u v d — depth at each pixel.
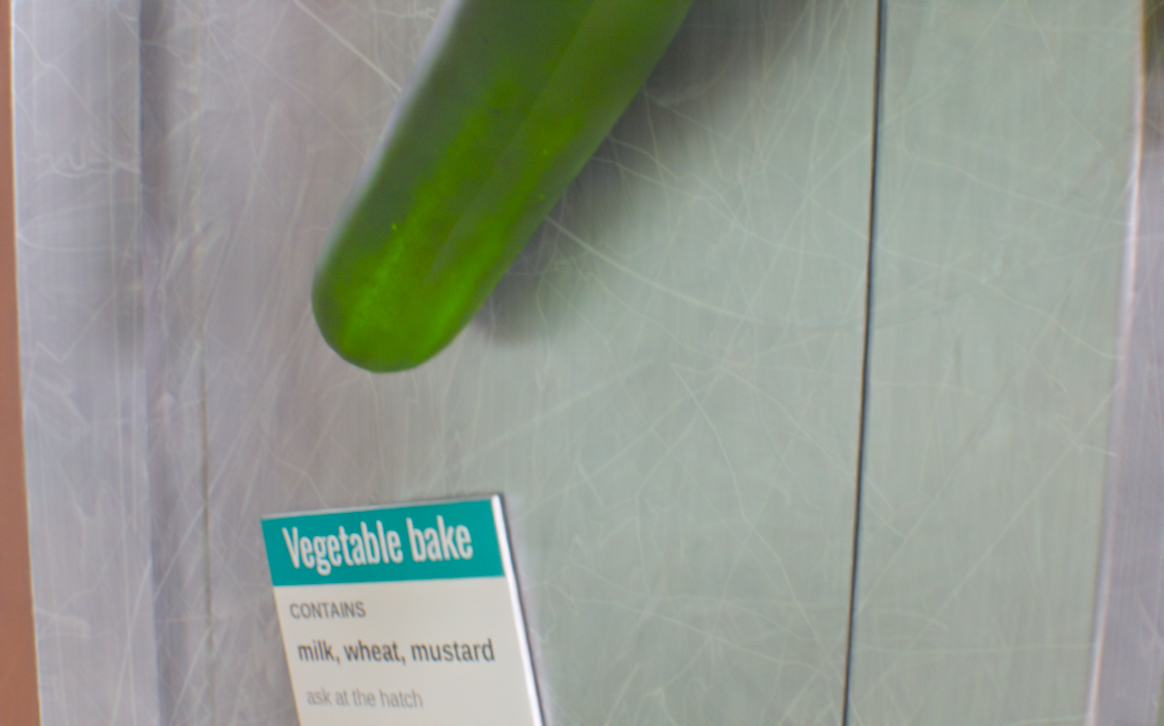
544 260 0.440
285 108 0.494
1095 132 0.343
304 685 0.517
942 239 0.369
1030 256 0.356
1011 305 0.360
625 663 0.440
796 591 0.404
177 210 0.532
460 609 0.470
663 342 0.420
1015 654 0.370
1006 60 0.354
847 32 0.377
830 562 0.397
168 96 0.528
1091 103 0.343
